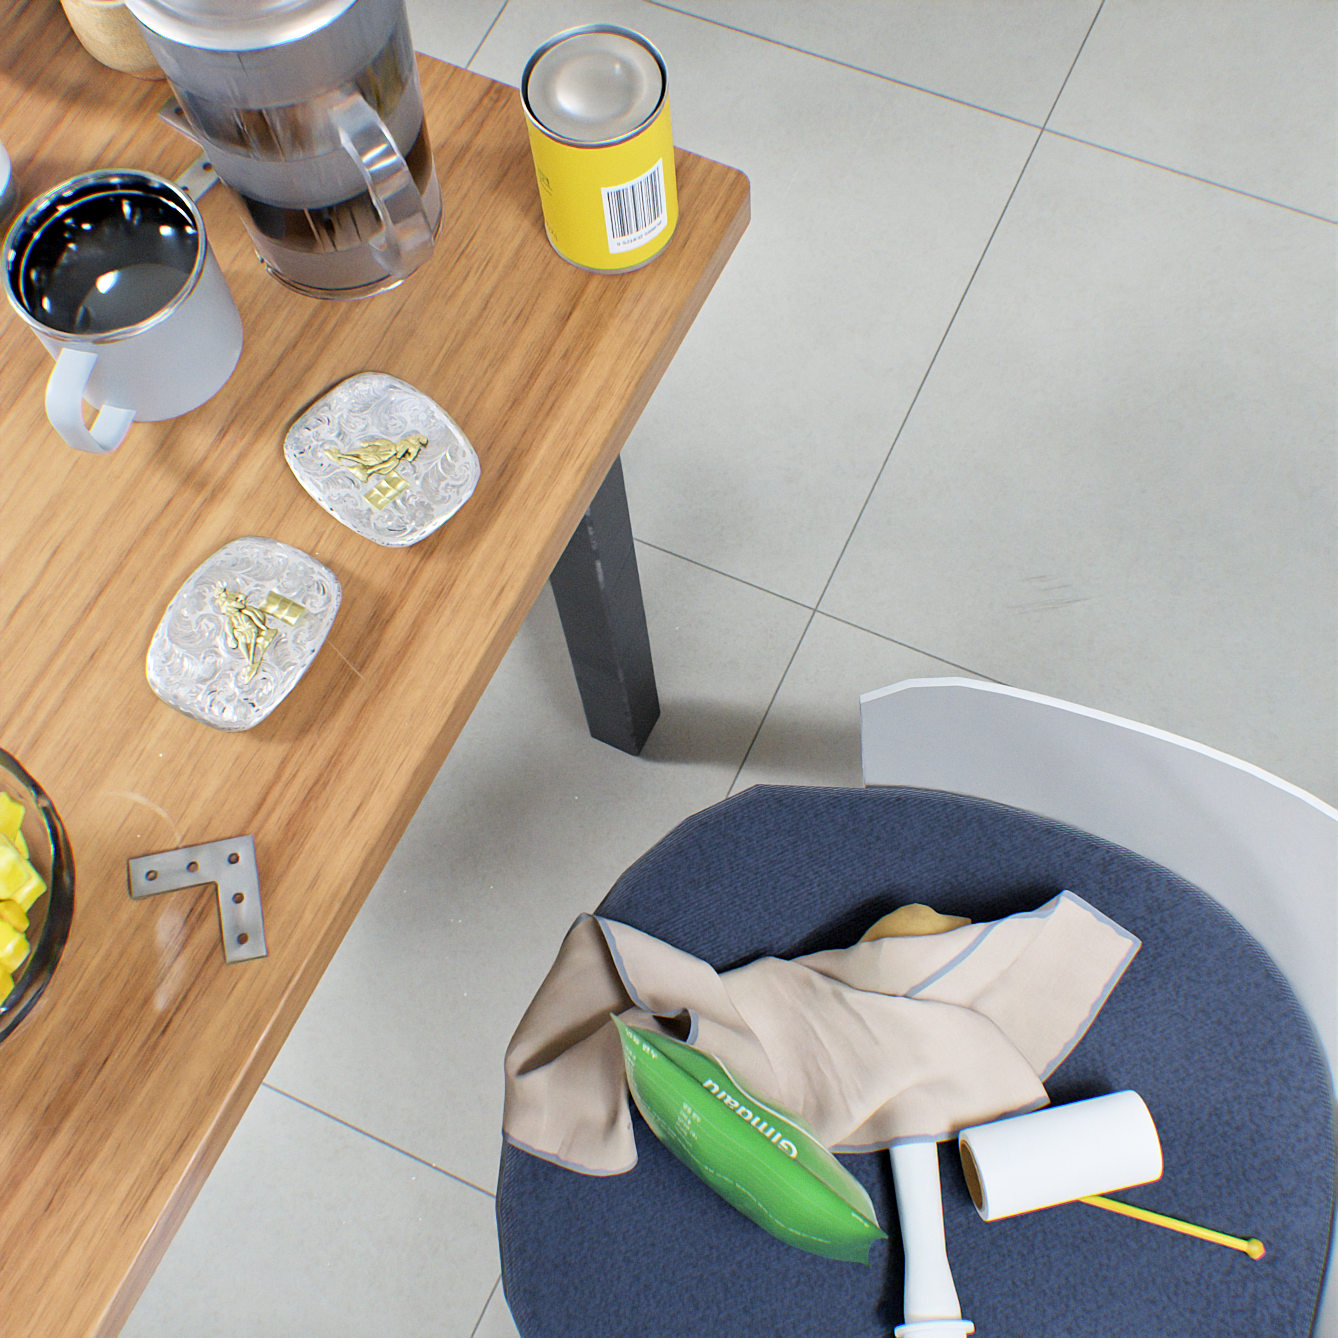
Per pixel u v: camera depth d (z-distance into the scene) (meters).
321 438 0.954
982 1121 1.028
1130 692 1.674
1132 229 1.866
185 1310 1.517
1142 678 1.678
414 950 1.623
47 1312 0.808
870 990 1.029
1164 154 1.898
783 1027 1.063
